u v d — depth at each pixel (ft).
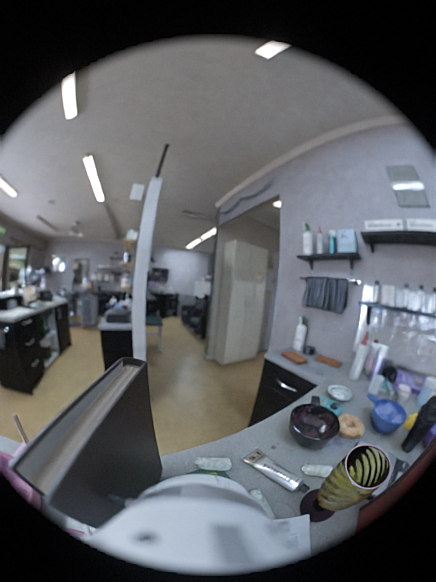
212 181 5.689
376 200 1.617
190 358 8.517
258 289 8.196
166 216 9.718
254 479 0.542
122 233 13.054
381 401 0.777
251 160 4.063
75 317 12.880
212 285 8.190
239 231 8.398
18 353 2.306
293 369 2.543
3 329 1.946
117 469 0.201
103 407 0.287
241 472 0.604
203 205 8.060
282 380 2.742
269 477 0.542
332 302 2.710
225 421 4.092
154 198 3.541
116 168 4.203
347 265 2.540
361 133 1.058
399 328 1.497
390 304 1.504
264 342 10.529
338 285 2.562
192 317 13.720
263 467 0.593
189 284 20.149
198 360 8.373
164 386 5.627
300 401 1.309
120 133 2.440
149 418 0.492
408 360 1.218
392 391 0.921
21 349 2.490
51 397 2.968
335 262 2.797
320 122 1.574
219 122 2.490
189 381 6.240
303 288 3.613
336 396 1.247
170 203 7.863
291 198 3.705
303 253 3.284
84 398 0.264
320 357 2.914
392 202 1.290
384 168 1.099
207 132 2.922
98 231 11.756
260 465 0.614
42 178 2.755
